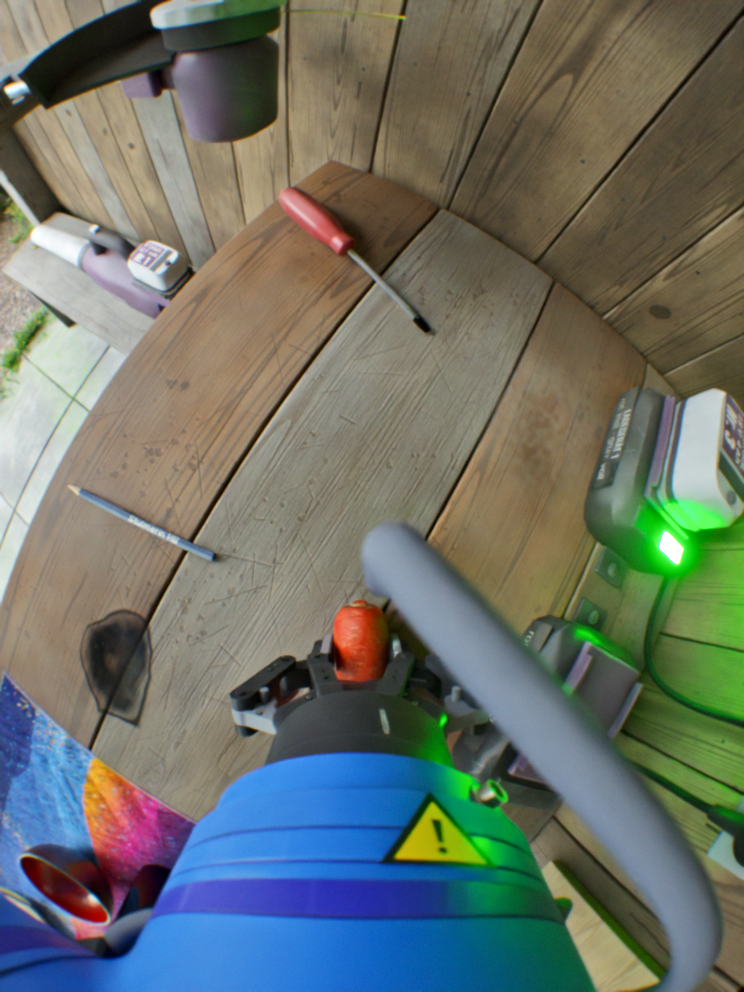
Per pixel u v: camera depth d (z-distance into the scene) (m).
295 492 0.276
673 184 0.167
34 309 1.056
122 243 0.505
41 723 0.213
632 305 0.316
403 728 0.107
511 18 0.106
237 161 0.399
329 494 0.279
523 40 0.125
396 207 0.325
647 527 0.255
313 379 0.288
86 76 0.094
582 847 0.206
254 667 0.255
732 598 0.236
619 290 0.311
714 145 0.107
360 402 0.291
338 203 0.317
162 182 0.497
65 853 0.159
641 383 0.339
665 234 0.216
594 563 0.302
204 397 0.275
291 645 0.261
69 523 0.247
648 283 0.277
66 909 0.119
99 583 0.245
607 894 0.138
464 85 0.191
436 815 0.055
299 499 0.275
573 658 0.234
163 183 0.499
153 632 0.247
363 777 0.069
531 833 0.259
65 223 0.697
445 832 0.050
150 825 0.214
